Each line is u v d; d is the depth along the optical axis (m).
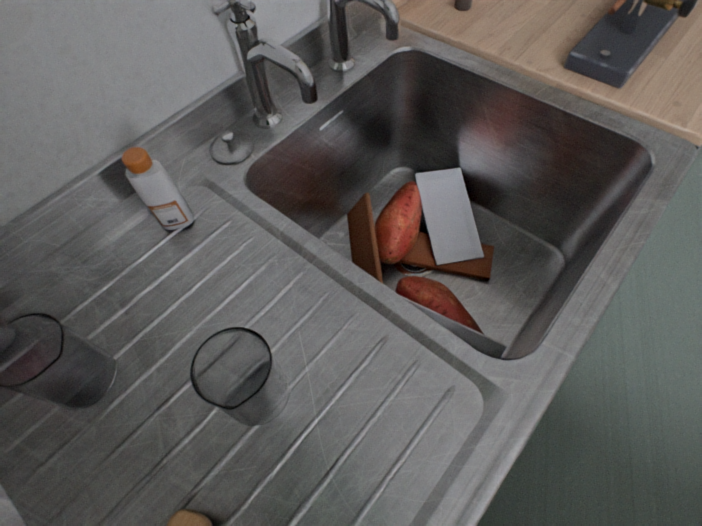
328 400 0.431
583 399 1.276
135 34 0.492
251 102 0.664
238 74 0.625
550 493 1.149
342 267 0.510
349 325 0.475
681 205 1.645
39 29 0.421
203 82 0.596
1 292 0.513
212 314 0.489
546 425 1.242
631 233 0.517
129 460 0.411
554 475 1.172
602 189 0.688
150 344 0.475
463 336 0.674
